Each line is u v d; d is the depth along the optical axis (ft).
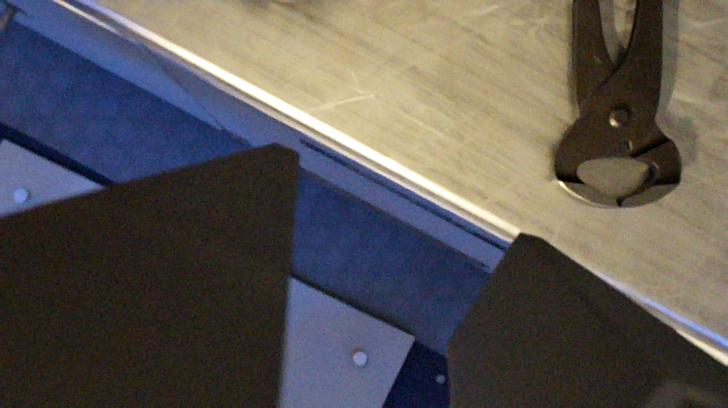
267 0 1.428
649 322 0.188
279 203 0.169
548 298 0.200
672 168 1.408
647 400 0.164
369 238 4.385
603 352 0.179
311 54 1.429
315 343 4.324
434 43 1.435
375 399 4.331
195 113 3.797
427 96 1.434
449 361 0.232
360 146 1.433
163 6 1.423
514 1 1.439
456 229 2.551
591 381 0.180
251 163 0.184
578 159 1.404
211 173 0.167
